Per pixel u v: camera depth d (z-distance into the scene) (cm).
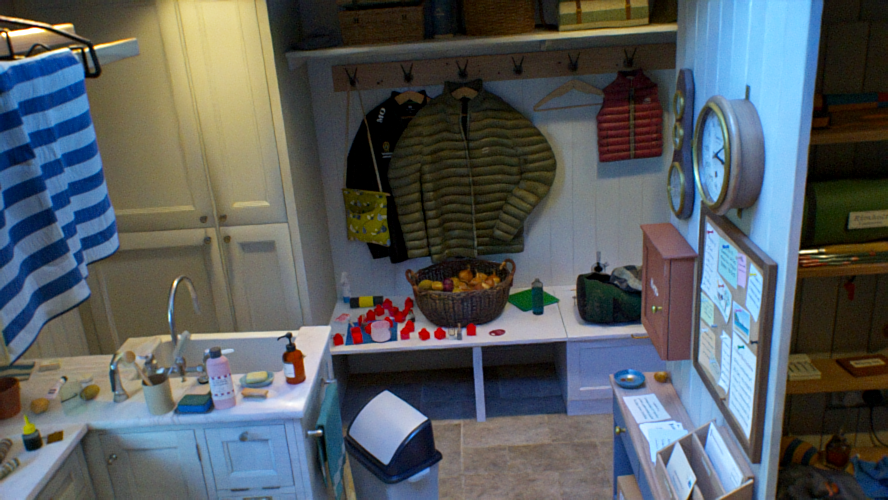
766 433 171.8
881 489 201.6
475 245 411.0
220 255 359.2
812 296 204.2
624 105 393.3
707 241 201.2
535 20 387.7
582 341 382.4
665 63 392.3
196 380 273.0
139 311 370.6
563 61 392.2
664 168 414.0
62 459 235.7
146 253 360.1
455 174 403.9
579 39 388.7
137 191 349.5
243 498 263.2
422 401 422.2
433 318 395.2
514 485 349.0
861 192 178.6
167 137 340.7
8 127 107.9
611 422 390.8
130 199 350.9
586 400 395.6
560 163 413.4
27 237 112.0
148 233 355.2
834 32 180.5
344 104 402.8
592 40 390.8
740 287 178.7
